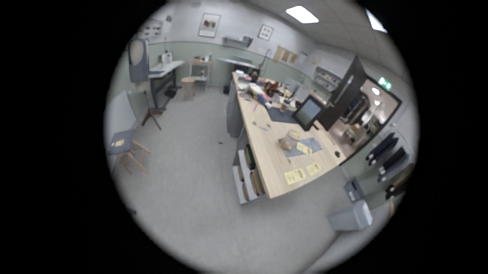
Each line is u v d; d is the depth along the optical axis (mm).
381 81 1005
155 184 627
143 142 829
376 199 913
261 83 1318
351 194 1300
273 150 512
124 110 527
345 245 401
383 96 1999
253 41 2096
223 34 1729
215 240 521
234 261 386
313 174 474
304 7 884
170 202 600
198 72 2233
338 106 1749
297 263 420
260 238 666
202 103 1950
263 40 2134
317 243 644
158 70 1001
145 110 1127
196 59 1717
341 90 1416
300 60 2849
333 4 470
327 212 1051
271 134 600
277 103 977
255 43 2154
